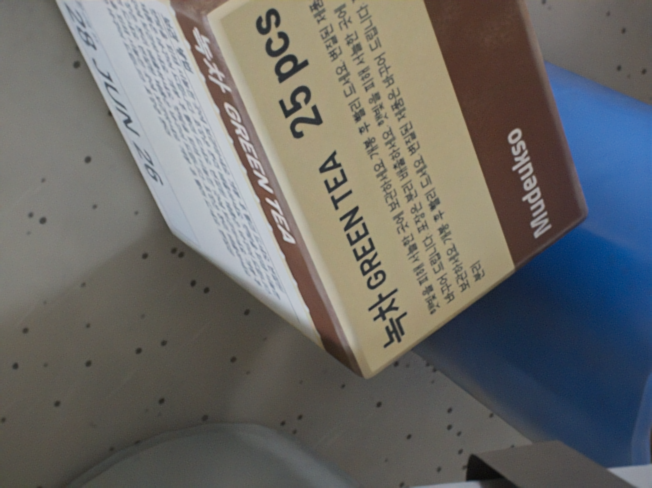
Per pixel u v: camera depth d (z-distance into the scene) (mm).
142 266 335
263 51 250
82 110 314
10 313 323
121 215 328
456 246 286
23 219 316
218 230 304
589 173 317
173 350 347
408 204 277
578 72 378
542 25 367
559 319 307
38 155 313
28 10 301
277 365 364
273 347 361
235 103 254
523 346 315
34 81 307
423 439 397
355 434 384
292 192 263
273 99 254
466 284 291
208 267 344
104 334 336
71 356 334
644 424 292
